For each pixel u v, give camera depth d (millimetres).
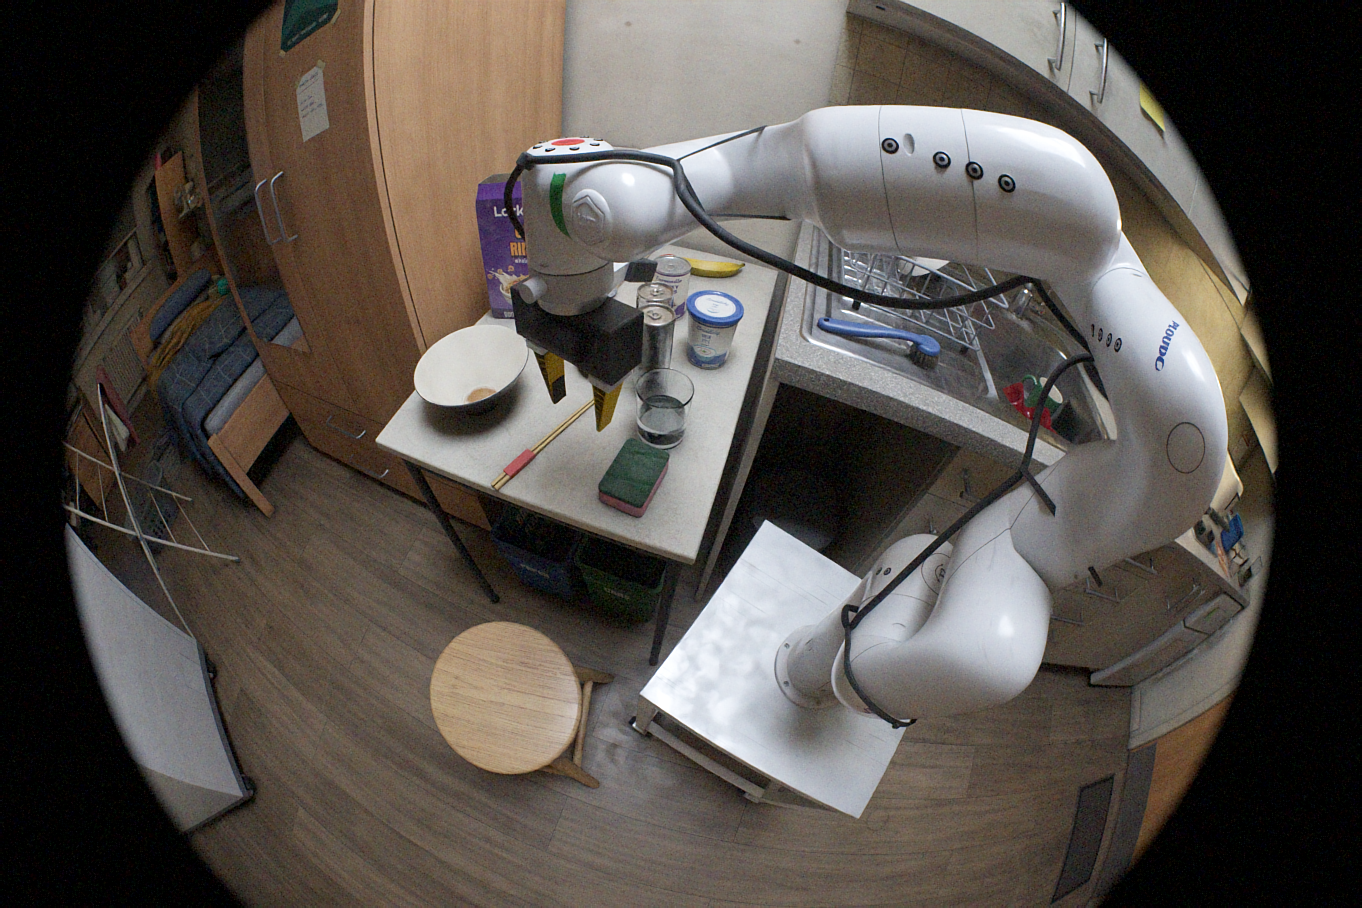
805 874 795
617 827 881
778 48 603
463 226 719
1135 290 118
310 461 1446
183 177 897
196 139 297
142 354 1058
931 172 131
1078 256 107
